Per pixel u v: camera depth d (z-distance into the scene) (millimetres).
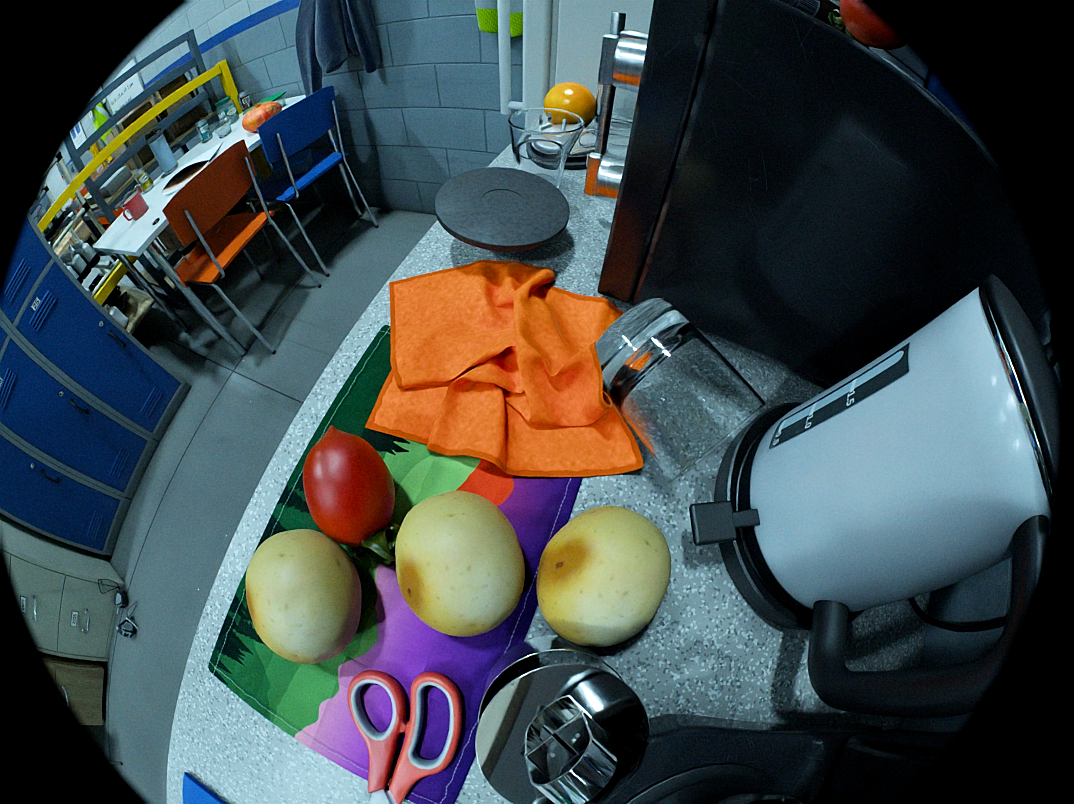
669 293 278
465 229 301
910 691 71
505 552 181
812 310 227
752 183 173
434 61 1023
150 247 786
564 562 180
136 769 513
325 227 1786
